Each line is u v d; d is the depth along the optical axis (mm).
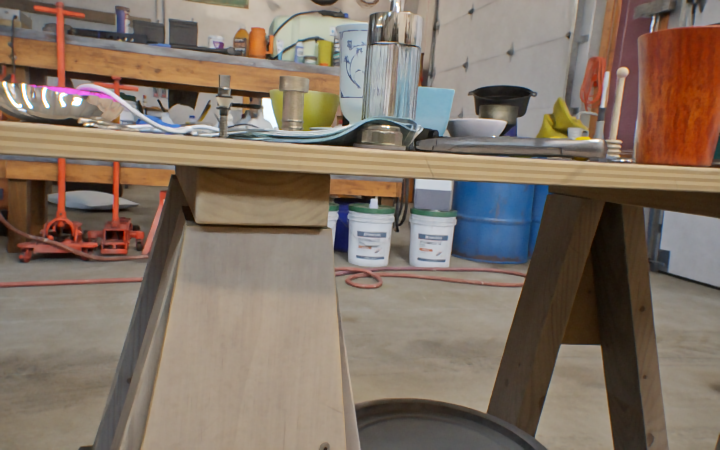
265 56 3799
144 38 3633
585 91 5265
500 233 4209
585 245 955
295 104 705
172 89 4177
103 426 811
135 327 806
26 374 1871
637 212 966
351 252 3838
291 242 419
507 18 6490
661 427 1021
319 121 830
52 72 3979
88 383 1818
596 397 1971
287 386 431
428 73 8427
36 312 2477
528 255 4552
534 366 962
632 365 1010
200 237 400
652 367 1005
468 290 3325
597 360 2330
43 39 3447
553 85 5609
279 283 420
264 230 412
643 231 972
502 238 4214
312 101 815
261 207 401
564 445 1628
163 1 8422
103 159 355
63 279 3024
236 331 415
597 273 1052
